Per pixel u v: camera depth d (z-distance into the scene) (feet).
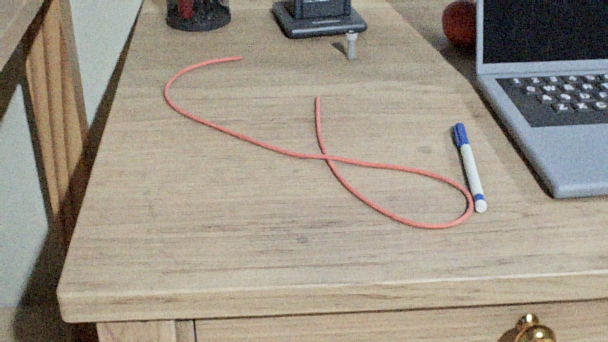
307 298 1.911
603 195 2.203
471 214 2.143
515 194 2.227
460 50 3.091
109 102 3.979
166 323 2.006
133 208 2.159
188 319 2.090
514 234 2.066
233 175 2.305
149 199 2.197
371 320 2.129
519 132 2.429
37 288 4.553
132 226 2.088
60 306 1.881
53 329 4.272
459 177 2.302
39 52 3.470
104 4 3.715
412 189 2.247
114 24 3.770
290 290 1.894
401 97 2.738
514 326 2.180
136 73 2.895
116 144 2.454
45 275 4.508
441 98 2.734
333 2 3.206
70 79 3.549
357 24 3.187
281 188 2.248
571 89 2.673
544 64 2.794
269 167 2.343
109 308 1.884
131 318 1.905
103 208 2.158
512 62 2.777
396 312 2.120
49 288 4.558
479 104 2.698
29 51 3.464
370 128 2.548
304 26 3.150
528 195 2.223
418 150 2.432
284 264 1.957
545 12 2.750
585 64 2.812
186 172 2.317
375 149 2.435
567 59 2.798
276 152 2.417
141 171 2.321
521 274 1.929
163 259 1.971
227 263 1.959
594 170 2.238
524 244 2.030
